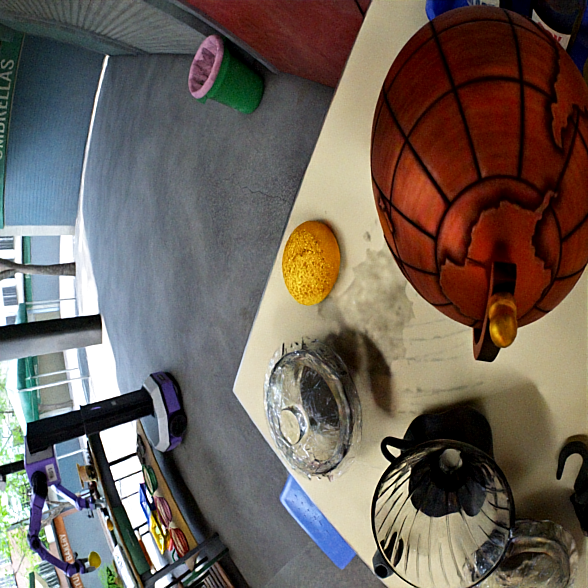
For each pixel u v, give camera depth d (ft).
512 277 0.194
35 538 2.610
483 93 0.184
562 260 0.189
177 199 6.126
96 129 14.954
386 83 0.308
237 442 5.132
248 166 4.505
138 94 8.445
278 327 1.155
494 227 0.212
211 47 3.519
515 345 0.610
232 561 5.827
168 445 6.009
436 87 0.221
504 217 0.202
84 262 16.927
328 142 0.955
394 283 0.843
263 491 4.770
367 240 0.891
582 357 0.467
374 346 0.897
